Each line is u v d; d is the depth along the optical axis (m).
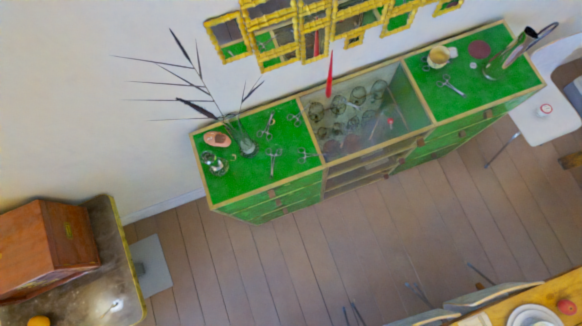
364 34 1.166
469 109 1.335
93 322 1.561
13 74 0.816
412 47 1.435
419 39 1.389
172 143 1.488
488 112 1.364
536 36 1.142
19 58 0.779
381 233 2.297
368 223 2.321
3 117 0.946
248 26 0.921
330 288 2.226
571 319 1.421
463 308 1.746
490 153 2.390
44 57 0.801
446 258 2.224
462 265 2.206
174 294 2.287
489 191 2.320
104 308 1.574
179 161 1.714
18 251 1.358
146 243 2.382
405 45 1.395
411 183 2.374
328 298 2.210
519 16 1.521
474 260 2.208
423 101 1.358
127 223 2.411
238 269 2.301
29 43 0.750
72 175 1.437
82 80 0.919
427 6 1.178
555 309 1.435
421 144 1.438
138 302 1.571
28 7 0.672
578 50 2.371
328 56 1.260
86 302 1.588
